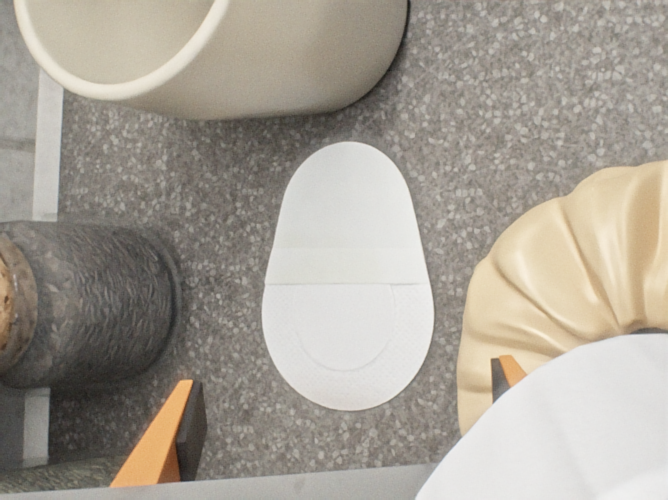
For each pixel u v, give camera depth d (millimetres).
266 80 299
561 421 54
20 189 417
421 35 347
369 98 355
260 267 375
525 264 292
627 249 279
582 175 319
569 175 321
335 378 356
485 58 335
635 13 312
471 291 309
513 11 331
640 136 310
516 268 293
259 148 377
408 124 348
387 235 348
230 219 382
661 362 56
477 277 308
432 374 341
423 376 343
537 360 298
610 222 281
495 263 302
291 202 368
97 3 331
